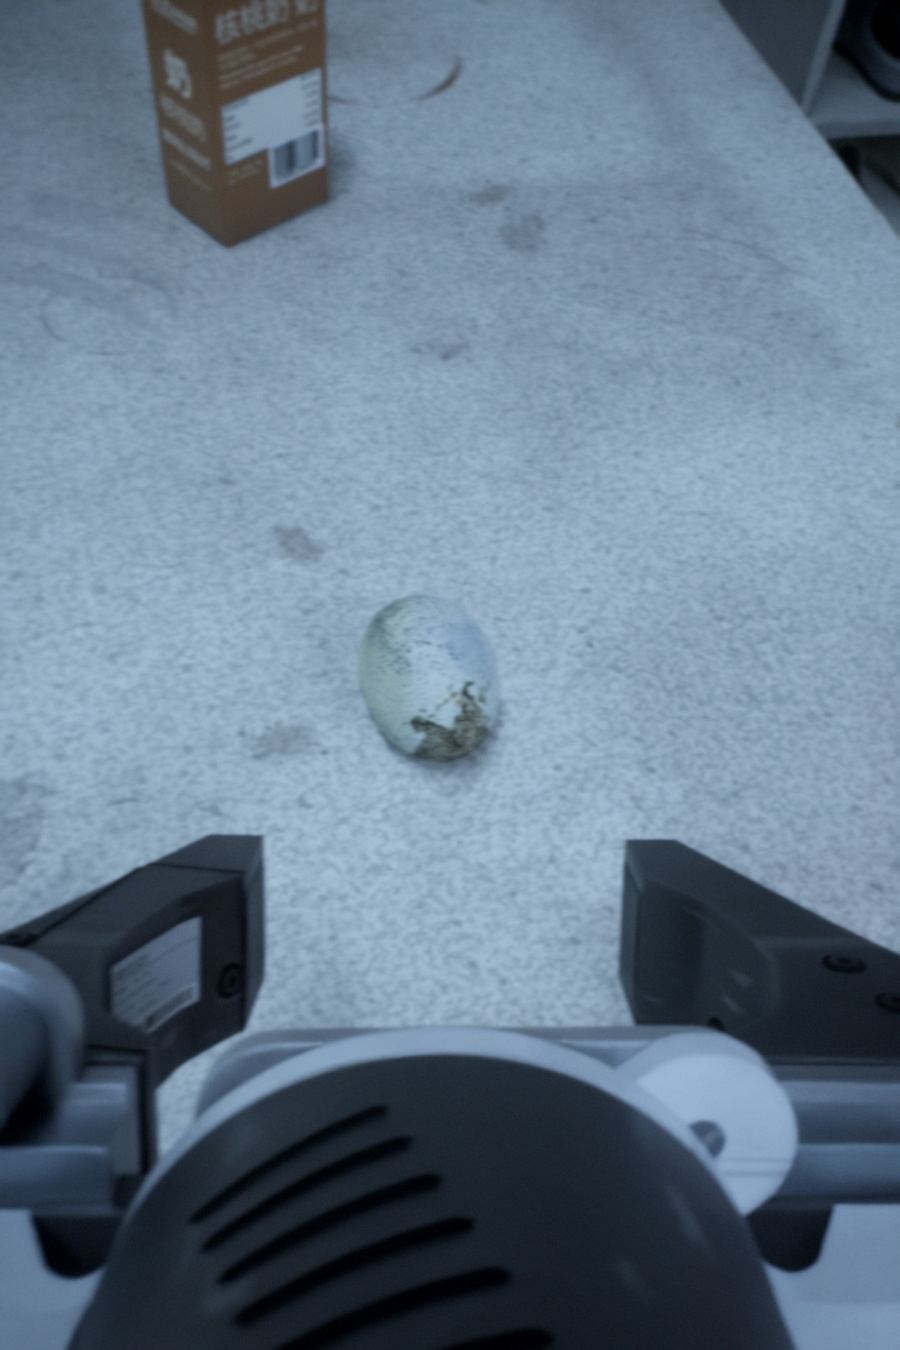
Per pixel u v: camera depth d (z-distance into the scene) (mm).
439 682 328
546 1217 73
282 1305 65
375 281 471
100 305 446
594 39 588
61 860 328
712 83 578
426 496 415
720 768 369
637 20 603
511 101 550
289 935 324
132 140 502
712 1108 99
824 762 375
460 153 523
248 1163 82
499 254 489
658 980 181
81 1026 119
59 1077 116
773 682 389
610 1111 89
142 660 365
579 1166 80
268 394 432
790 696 387
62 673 359
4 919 317
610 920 337
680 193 526
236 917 177
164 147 458
